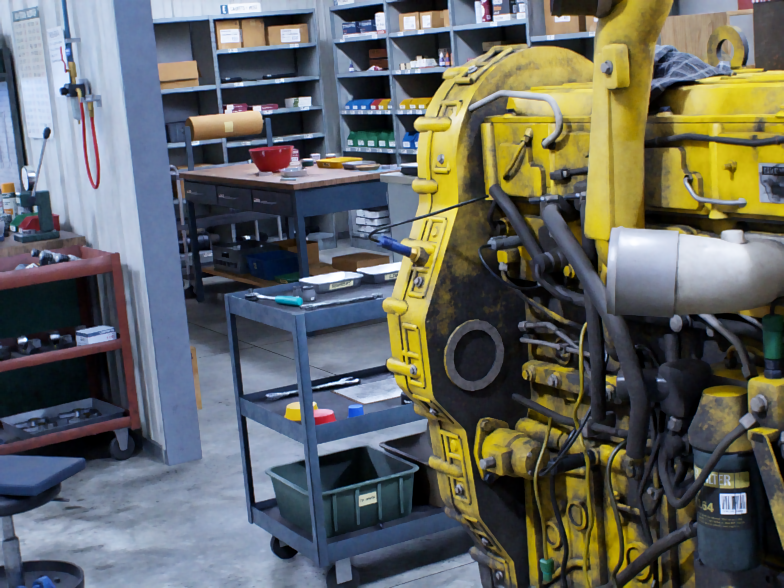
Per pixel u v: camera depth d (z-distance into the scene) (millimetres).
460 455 2344
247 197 8205
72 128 5975
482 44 9523
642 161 1874
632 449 1889
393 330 2346
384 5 10217
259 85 11325
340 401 4205
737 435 1749
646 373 1904
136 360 5710
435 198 2316
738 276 1676
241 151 11312
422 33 9815
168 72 10525
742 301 1691
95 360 5954
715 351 1960
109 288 5879
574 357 2251
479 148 2266
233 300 4185
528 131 2145
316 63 11128
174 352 5469
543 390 2347
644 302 1702
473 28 9233
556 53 2329
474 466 2332
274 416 4049
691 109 1868
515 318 2344
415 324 2273
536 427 2326
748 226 1824
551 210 1974
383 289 4207
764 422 1745
